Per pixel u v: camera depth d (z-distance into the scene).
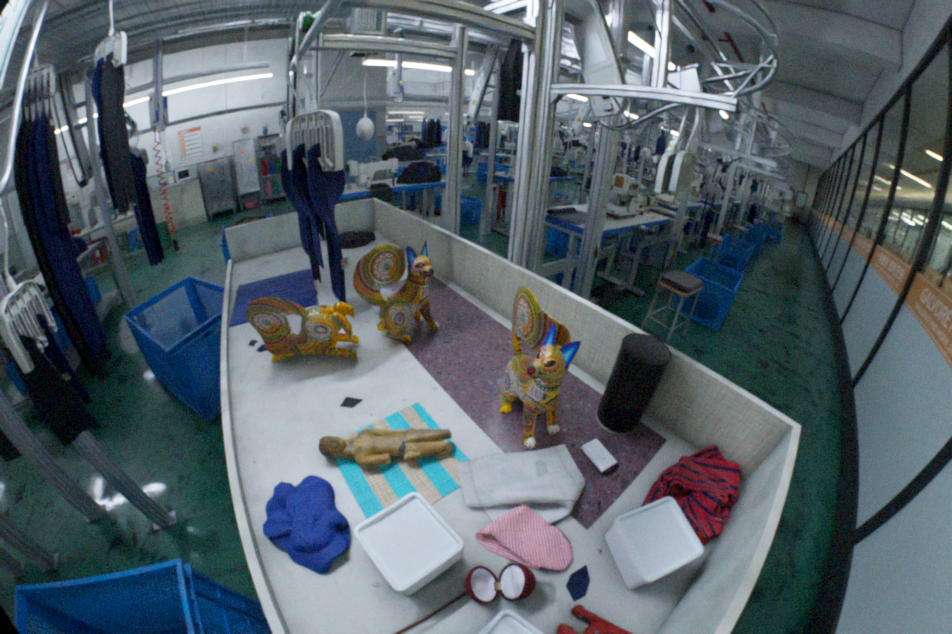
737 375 1.866
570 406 0.699
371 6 0.413
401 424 0.626
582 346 0.788
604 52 0.997
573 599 0.344
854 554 0.531
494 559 0.404
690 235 4.095
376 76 6.025
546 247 3.606
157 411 1.214
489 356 0.840
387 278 0.779
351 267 1.278
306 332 0.702
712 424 0.545
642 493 0.503
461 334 0.917
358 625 0.288
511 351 0.863
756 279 3.611
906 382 0.765
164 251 3.410
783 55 2.898
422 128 8.706
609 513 0.472
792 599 0.589
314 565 0.346
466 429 0.632
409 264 0.817
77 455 0.743
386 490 0.493
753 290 3.247
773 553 0.802
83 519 0.513
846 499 0.828
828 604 0.451
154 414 1.191
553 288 0.812
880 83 1.605
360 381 0.724
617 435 0.626
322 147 0.692
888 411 0.849
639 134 5.420
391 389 0.712
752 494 0.394
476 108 3.172
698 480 0.480
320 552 0.360
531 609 0.334
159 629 0.352
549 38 0.976
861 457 0.923
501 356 0.843
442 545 0.368
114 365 1.396
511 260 0.981
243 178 5.178
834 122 4.435
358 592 0.333
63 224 0.551
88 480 0.681
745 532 0.309
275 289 1.075
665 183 1.056
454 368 0.791
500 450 0.591
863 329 1.643
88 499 0.560
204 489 0.951
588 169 4.767
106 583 0.228
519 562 0.399
